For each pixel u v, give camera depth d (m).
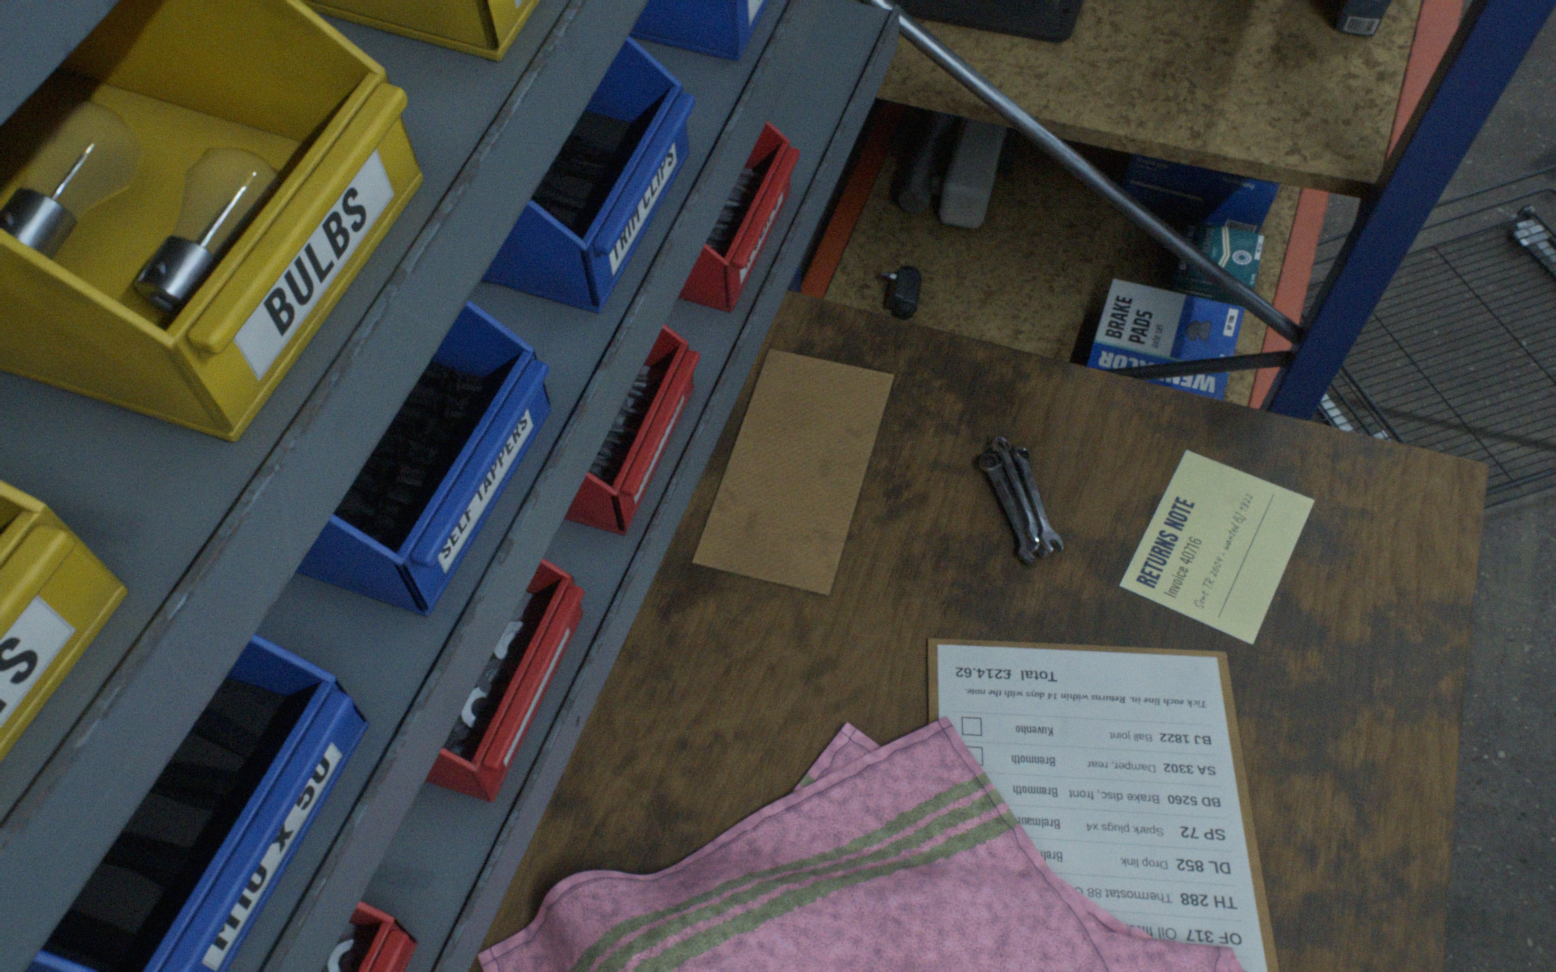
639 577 0.676
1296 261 1.645
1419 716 1.016
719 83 0.639
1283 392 1.301
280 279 0.348
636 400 0.711
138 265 0.378
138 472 0.347
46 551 0.289
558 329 0.562
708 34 0.638
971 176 1.632
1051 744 1.004
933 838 0.960
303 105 0.388
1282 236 1.664
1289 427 1.154
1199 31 1.239
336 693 0.434
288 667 0.435
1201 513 1.110
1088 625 1.059
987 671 1.036
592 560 0.675
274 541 0.351
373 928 0.567
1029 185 1.722
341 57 0.365
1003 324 1.604
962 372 1.194
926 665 1.043
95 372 0.344
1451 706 1.020
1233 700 1.021
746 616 1.069
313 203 0.341
